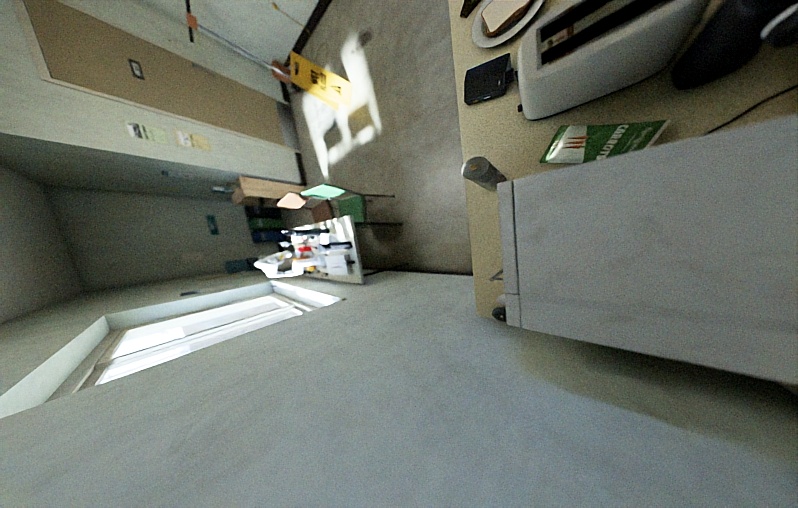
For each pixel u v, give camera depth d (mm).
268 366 596
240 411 436
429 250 1929
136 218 2944
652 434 320
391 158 1998
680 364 465
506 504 253
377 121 2016
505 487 270
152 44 1984
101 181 2438
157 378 583
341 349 657
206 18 2142
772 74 343
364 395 452
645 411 359
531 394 417
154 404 479
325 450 338
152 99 1977
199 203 3470
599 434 327
